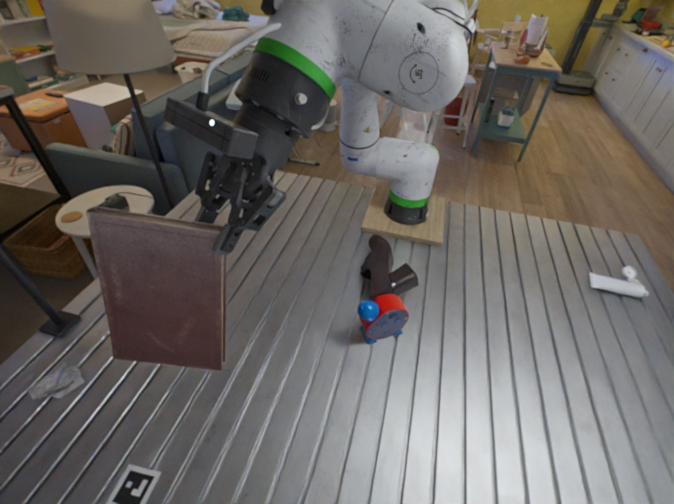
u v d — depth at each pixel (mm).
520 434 708
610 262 1106
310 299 933
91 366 763
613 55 4813
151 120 1909
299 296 955
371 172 1098
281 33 366
